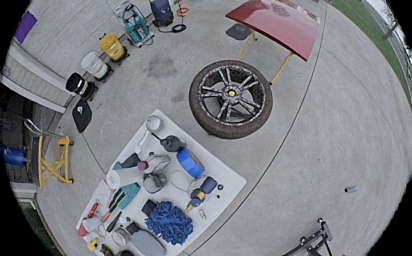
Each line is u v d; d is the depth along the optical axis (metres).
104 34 1.640
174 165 0.549
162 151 0.570
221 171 0.533
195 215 0.473
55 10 0.590
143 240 0.392
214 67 0.923
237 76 0.989
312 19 0.856
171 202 0.481
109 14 1.459
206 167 0.541
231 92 0.879
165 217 0.438
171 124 0.609
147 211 0.454
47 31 0.673
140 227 0.447
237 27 1.825
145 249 0.373
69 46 1.183
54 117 1.521
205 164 0.546
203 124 0.804
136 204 0.489
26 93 0.662
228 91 0.901
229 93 0.878
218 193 0.503
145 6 1.908
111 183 0.293
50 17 0.585
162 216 0.430
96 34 1.508
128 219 0.453
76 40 1.241
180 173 0.537
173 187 0.517
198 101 0.843
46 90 1.040
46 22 0.568
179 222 0.433
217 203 0.488
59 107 1.391
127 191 0.496
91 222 0.370
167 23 1.900
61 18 0.771
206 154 0.559
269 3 0.912
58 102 1.349
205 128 0.815
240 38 1.741
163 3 1.544
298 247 0.742
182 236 0.394
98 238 0.366
